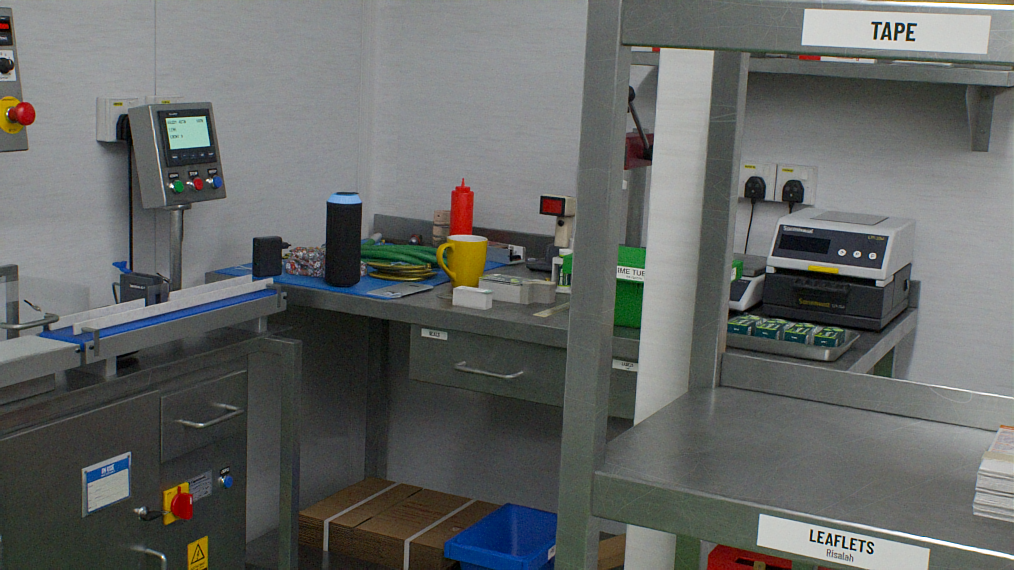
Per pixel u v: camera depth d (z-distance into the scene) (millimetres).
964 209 2907
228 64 2990
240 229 3104
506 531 3090
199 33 2889
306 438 3463
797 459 992
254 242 2880
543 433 3458
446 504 3258
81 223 2648
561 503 953
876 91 2955
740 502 899
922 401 1115
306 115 3280
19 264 2518
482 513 3210
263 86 3113
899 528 860
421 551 3003
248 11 3029
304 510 3171
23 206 2508
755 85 3075
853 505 898
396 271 2921
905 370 3015
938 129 2907
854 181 3005
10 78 2242
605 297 920
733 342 2445
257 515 3311
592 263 915
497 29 3350
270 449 3325
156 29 2768
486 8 3356
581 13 3243
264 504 3332
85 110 2618
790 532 885
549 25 3285
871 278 2628
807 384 1158
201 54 2904
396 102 3510
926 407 1114
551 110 3316
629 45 888
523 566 2785
